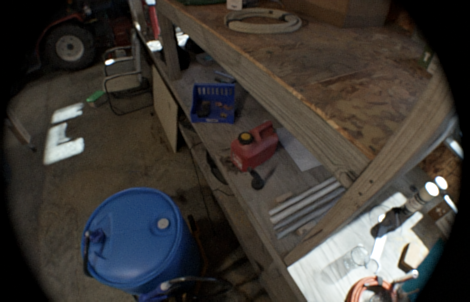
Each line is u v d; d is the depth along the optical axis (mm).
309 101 371
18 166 2264
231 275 1605
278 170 1048
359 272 733
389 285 673
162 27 1278
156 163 2330
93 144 2516
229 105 1376
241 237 1357
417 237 808
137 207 1000
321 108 358
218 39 605
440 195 945
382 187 288
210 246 1752
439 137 320
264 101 507
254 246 1319
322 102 370
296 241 818
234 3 771
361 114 350
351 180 345
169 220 985
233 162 1046
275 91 452
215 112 1326
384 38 655
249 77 529
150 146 2499
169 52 1424
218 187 1603
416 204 806
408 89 421
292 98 409
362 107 364
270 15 712
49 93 3356
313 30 643
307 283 716
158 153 2427
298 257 640
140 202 1020
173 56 1459
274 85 447
